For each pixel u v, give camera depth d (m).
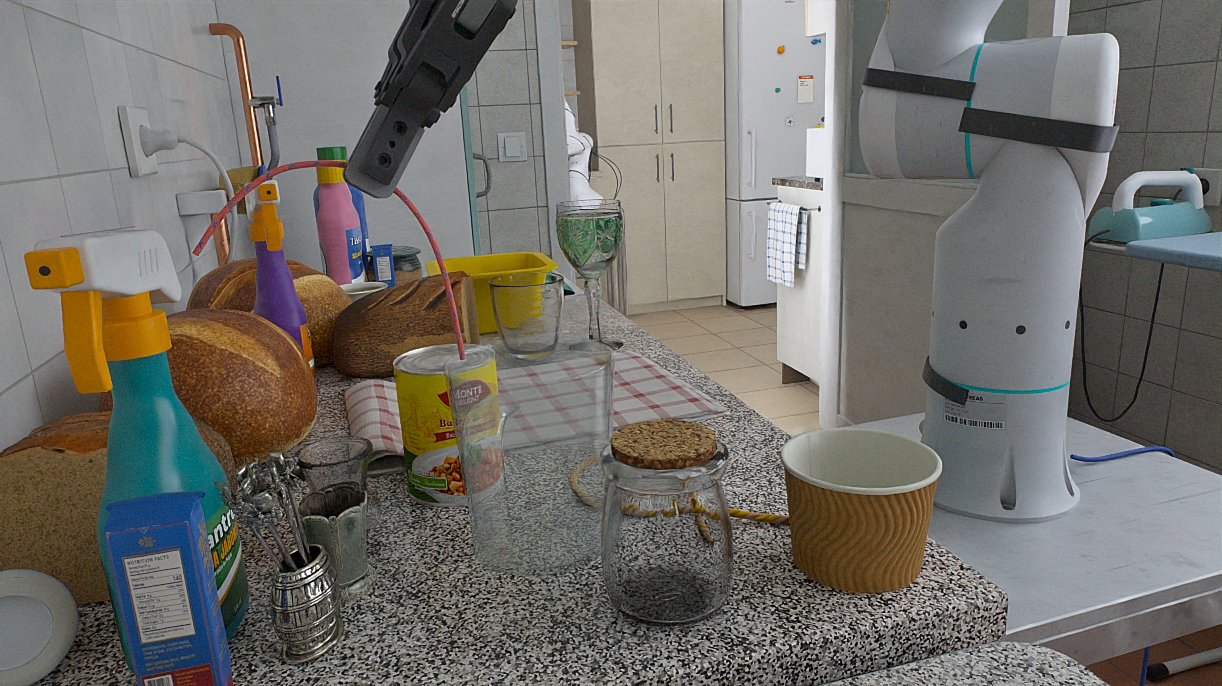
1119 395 2.111
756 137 4.669
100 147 0.872
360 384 0.826
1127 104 1.992
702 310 5.032
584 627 0.433
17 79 0.687
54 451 0.453
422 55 0.332
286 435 0.676
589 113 4.752
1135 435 2.079
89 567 0.472
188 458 0.413
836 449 0.510
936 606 0.436
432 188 1.863
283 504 0.385
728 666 0.402
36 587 0.407
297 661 0.413
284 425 0.673
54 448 0.456
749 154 4.681
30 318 0.658
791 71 4.633
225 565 0.430
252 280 0.947
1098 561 0.666
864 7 2.441
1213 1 1.763
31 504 0.457
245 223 1.706
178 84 1.259
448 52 0.332
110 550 0.335
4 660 0.400
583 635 0.426
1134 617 0.626
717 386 0.813
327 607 0.418
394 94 0.354
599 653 0.411
